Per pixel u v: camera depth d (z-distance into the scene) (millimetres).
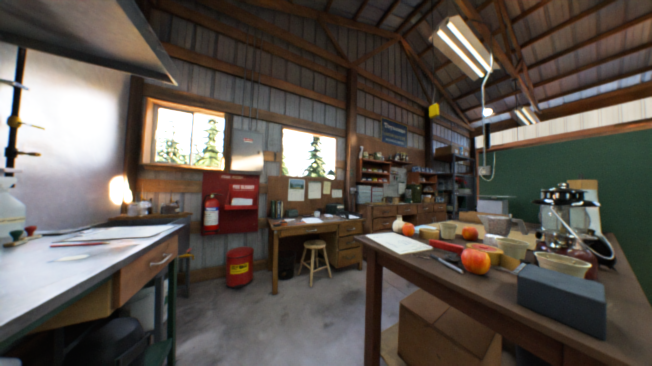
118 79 1268
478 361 525
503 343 854
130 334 639
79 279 364
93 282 389
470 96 4354
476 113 4827
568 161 1227
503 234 658
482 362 525
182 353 962
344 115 2796
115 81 1242
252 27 2071
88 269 409
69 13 542
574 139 1275
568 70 3118
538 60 3133
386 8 2789
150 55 731
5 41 604
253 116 2039
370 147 3020
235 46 1986
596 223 885
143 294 1057
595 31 2529
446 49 1699
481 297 381
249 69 2052
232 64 1922
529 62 3211
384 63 3338
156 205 1607
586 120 3467
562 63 3048
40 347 895
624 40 2520
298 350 1021
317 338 1113
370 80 2994
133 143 1440
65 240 592
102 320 1056
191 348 997
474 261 475
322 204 2501
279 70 2246
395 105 3489
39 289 321
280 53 2218
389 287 1750
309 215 2238
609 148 1074
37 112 787
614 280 447
